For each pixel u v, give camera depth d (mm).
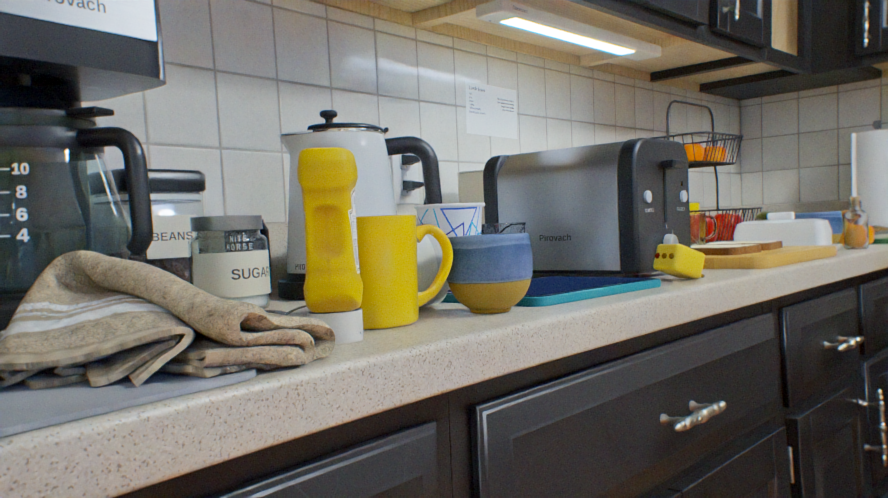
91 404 414
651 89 2273
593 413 783
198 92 1156
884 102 2510
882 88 2512
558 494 731
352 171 590
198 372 466
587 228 1103
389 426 593
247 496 485
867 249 1575
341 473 538
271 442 471
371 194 1012
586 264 1107
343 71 1370
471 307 752
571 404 757
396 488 569
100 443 395
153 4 712
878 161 2372
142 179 668
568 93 1932
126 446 405
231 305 473
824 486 1326
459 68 1612
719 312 994
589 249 1102
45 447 377
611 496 811
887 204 2371
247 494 485
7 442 368
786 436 1198
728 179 2696
